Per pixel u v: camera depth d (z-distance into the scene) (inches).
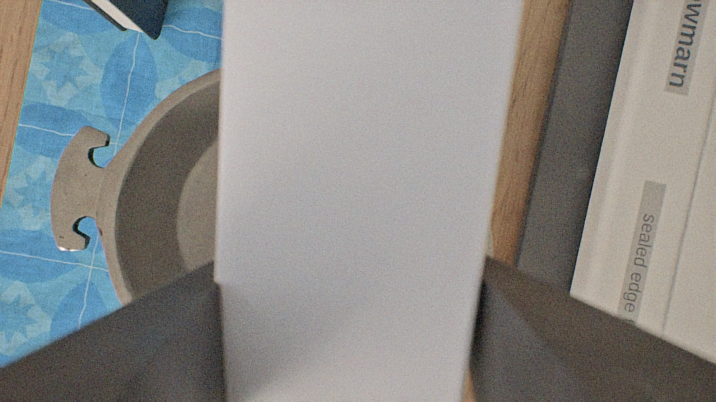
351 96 3.49
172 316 3.11
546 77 12.93
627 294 10.54
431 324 3.78
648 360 2.44
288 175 3.64
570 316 3.03
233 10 3.44
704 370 2.34
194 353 3.21
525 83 12.90
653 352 2.53
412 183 3.58
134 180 10.49
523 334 2.96
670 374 2.30
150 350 2.62
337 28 3.41
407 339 3.82
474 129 3.47
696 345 10.62
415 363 3.85
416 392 3.90
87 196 10.02
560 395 2.45
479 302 3.96
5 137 12.16
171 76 12.30
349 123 3.53
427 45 3.38
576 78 11.63
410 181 3.58
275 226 3.72
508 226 12.95
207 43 12.34
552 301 3.30
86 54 12.18
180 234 12.04
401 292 3.75
